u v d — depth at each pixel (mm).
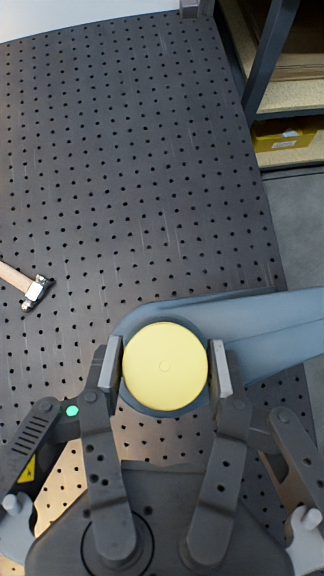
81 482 420
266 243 459
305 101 826
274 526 402
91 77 516
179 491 102
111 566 82
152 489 102
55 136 496
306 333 196
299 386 429
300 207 1268
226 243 461
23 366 445
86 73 513
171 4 516
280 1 498
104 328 449
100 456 107
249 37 864
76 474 421
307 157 1151
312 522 92
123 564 82
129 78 508
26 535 93
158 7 520
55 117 502
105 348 164
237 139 485
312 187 1279
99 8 504
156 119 494
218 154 482
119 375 163
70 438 134
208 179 476
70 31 529
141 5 511
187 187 476
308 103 825
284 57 787
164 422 428
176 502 99
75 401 137
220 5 895
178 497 100
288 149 1158
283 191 1280
